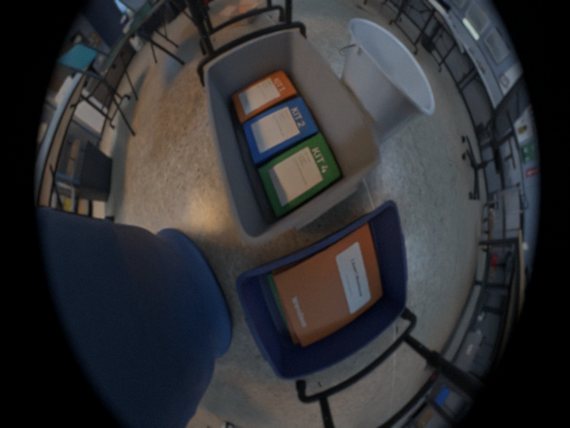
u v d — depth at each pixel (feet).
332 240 0.837
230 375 0.896
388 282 1.000
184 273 0.809
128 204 1.247
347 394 0.777
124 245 0.332
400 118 0.702
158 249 0.649
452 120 1.635
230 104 1.396
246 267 1.177
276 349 0.846
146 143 1.418
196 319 0.610
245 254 1.196
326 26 1.788
